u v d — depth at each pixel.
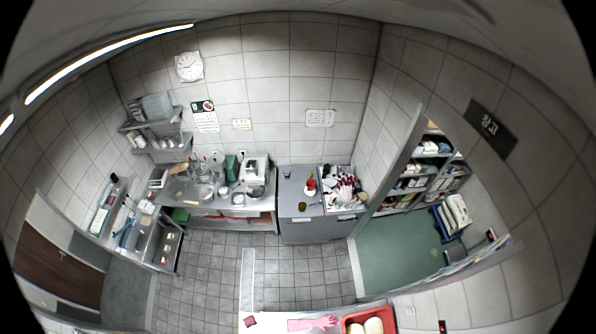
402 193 2.046
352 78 1.479
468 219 1.817
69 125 0.606
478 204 1.757
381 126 1.404
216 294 1.656
